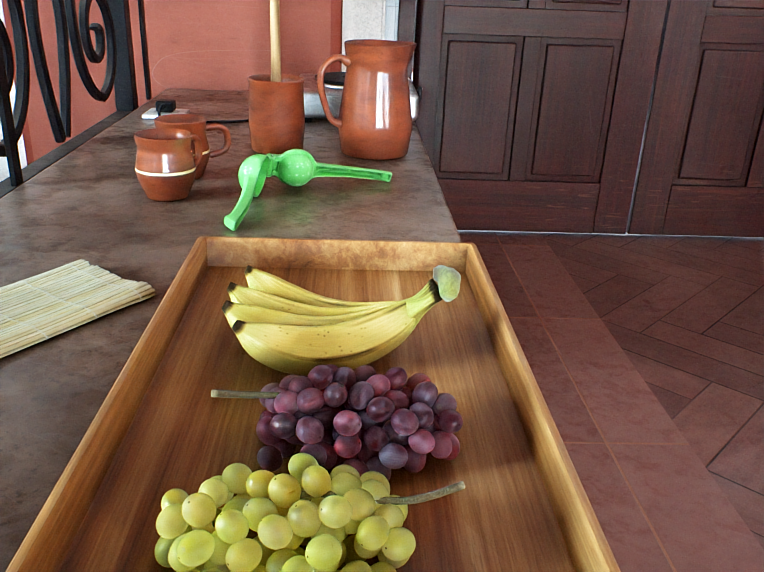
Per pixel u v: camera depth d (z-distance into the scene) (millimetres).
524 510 458
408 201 1084
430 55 2587
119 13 1603
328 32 1938
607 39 2603
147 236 904
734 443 1625
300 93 1293
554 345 2016
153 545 419
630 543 1325
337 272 801
